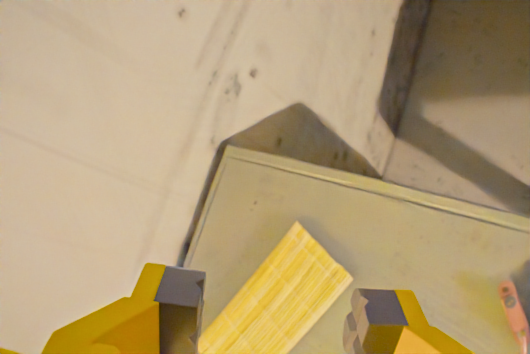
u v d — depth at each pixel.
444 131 1.290
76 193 0.554
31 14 0.441
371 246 0.570
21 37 0.439
